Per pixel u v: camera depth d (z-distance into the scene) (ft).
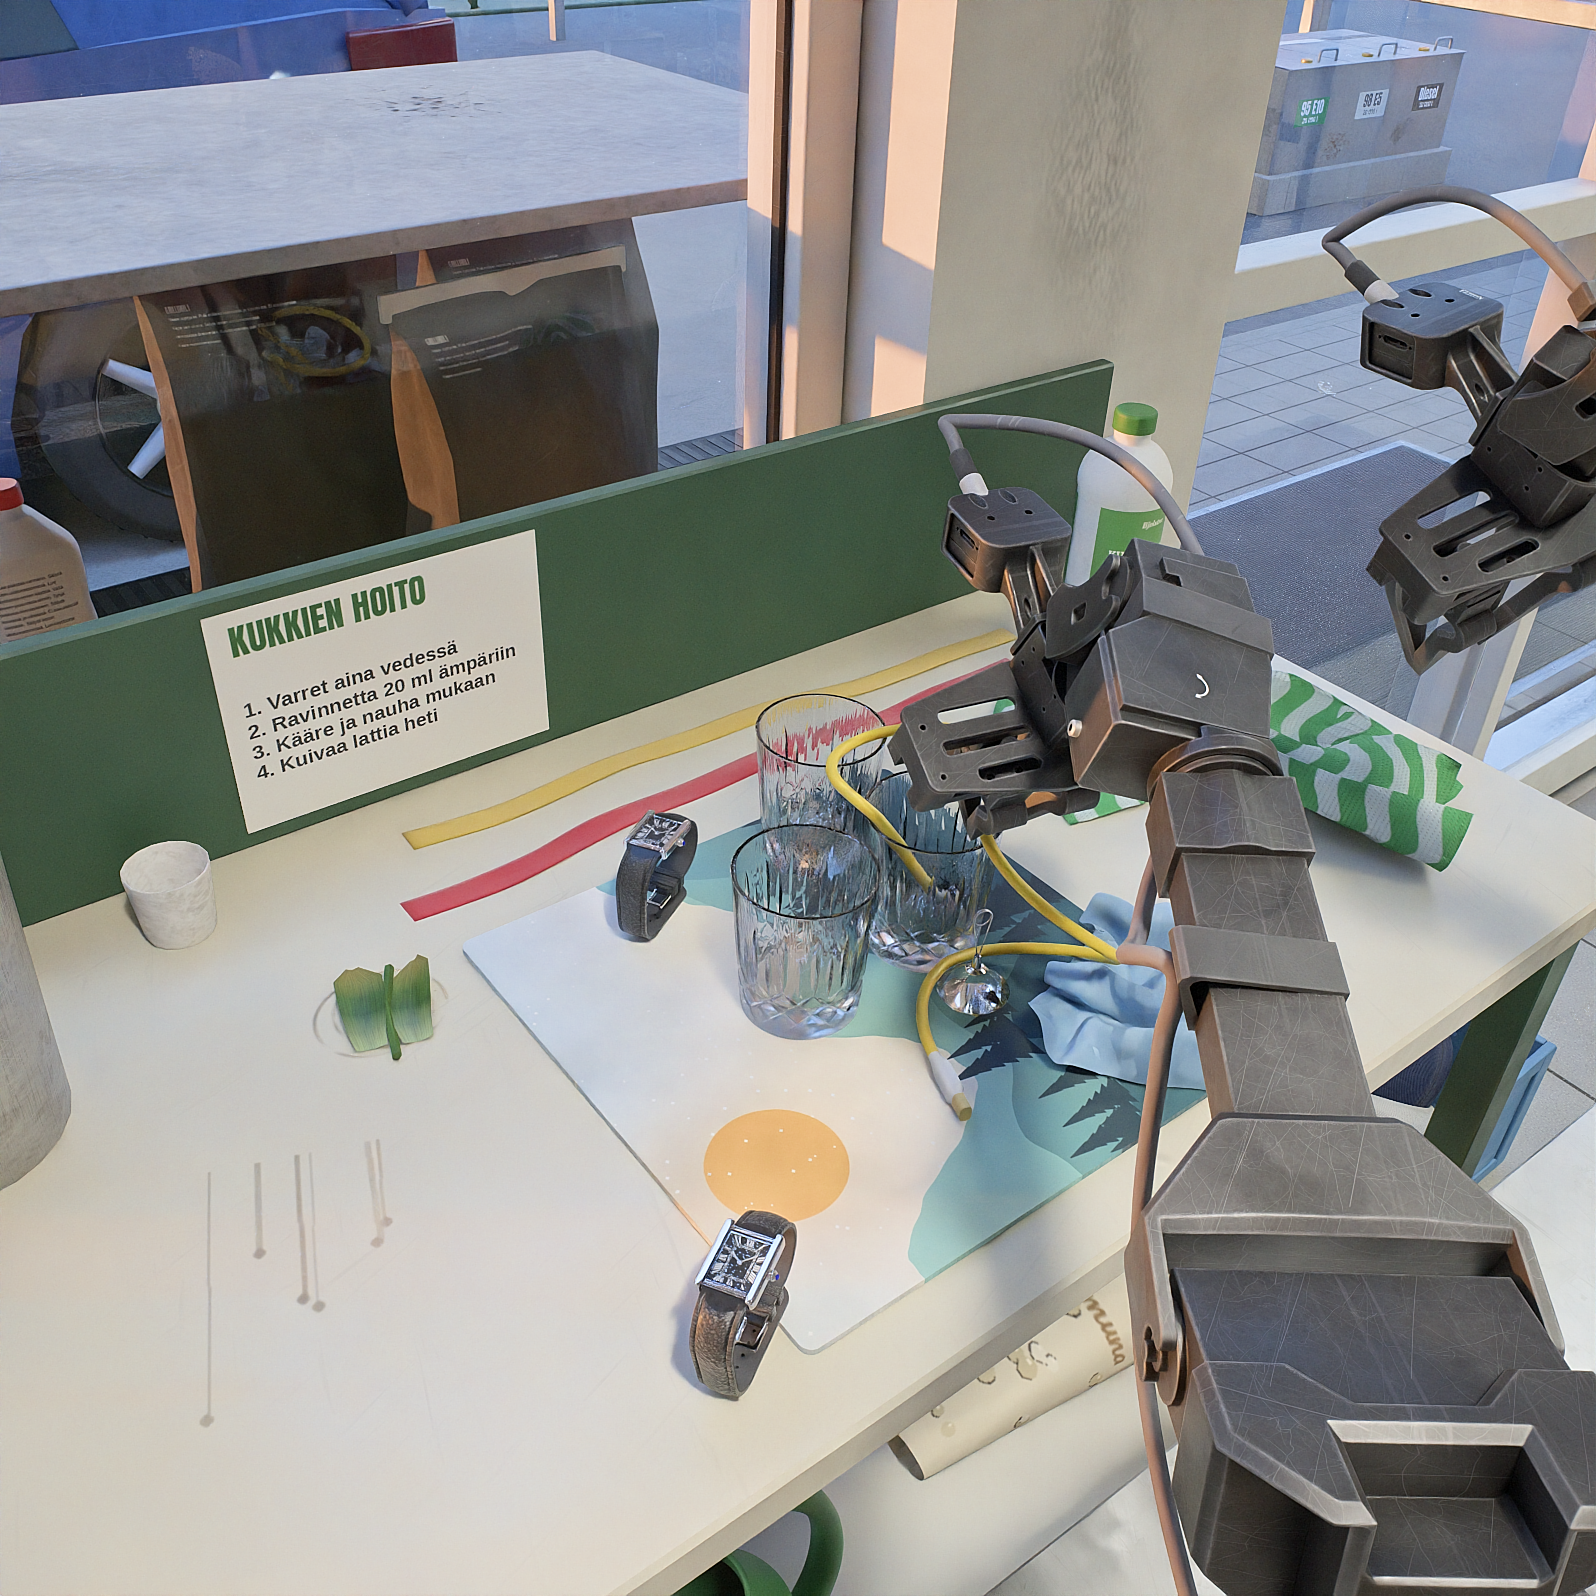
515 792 3.157
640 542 3.196
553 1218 2.249
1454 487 2.064
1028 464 3.852
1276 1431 1.041
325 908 2.825
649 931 2.761
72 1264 2.148
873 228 3.532
